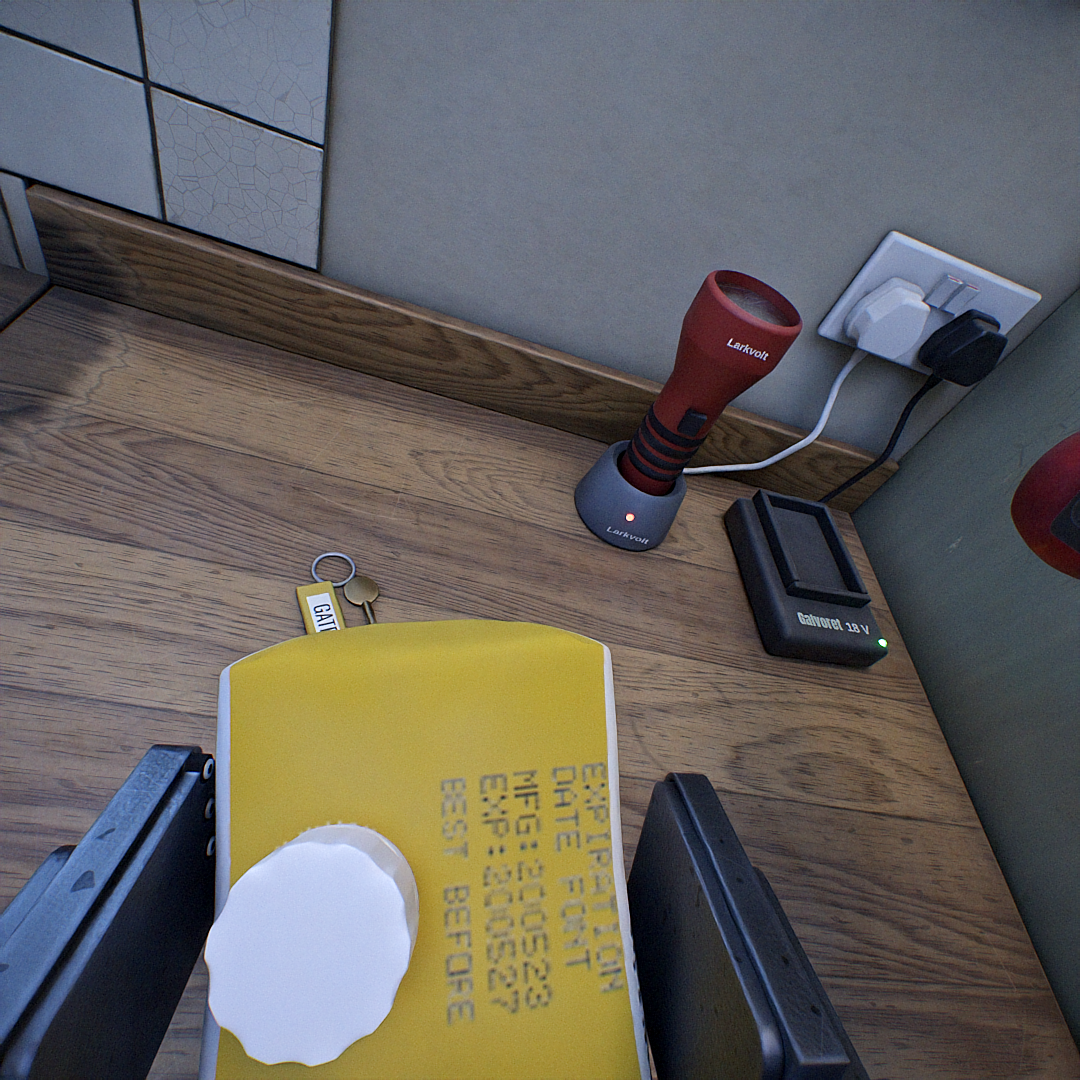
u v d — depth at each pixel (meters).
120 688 0.308
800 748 0.428
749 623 0.489
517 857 0.079
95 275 0.458
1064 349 0.469
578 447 0.557
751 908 0.070
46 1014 0.050
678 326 0.503
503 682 0.084
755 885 0.073
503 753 0.082
